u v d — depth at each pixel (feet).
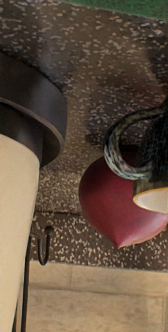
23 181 0.983
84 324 2.059
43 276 2.074
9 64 0.904
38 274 2.073
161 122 0.943
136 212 1.278
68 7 0.770
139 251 2.090
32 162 1.018
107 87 1.011
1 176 0.929
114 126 0.909
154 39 0.836
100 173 1.288
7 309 0.960
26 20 0.810
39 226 2.056
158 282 2.132
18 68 0.916
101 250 2.071
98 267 2.101
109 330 2.068
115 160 0.895
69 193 1.790
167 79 0.962
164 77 0.956
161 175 0.902
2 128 0.933
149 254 2.094
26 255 1.750
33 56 0.916
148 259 2.089
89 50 0.884
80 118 1.165
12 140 0.955
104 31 0.825
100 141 1.294
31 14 0.794
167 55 0.881
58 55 0.907
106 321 2.073
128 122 0.915
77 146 1.340
